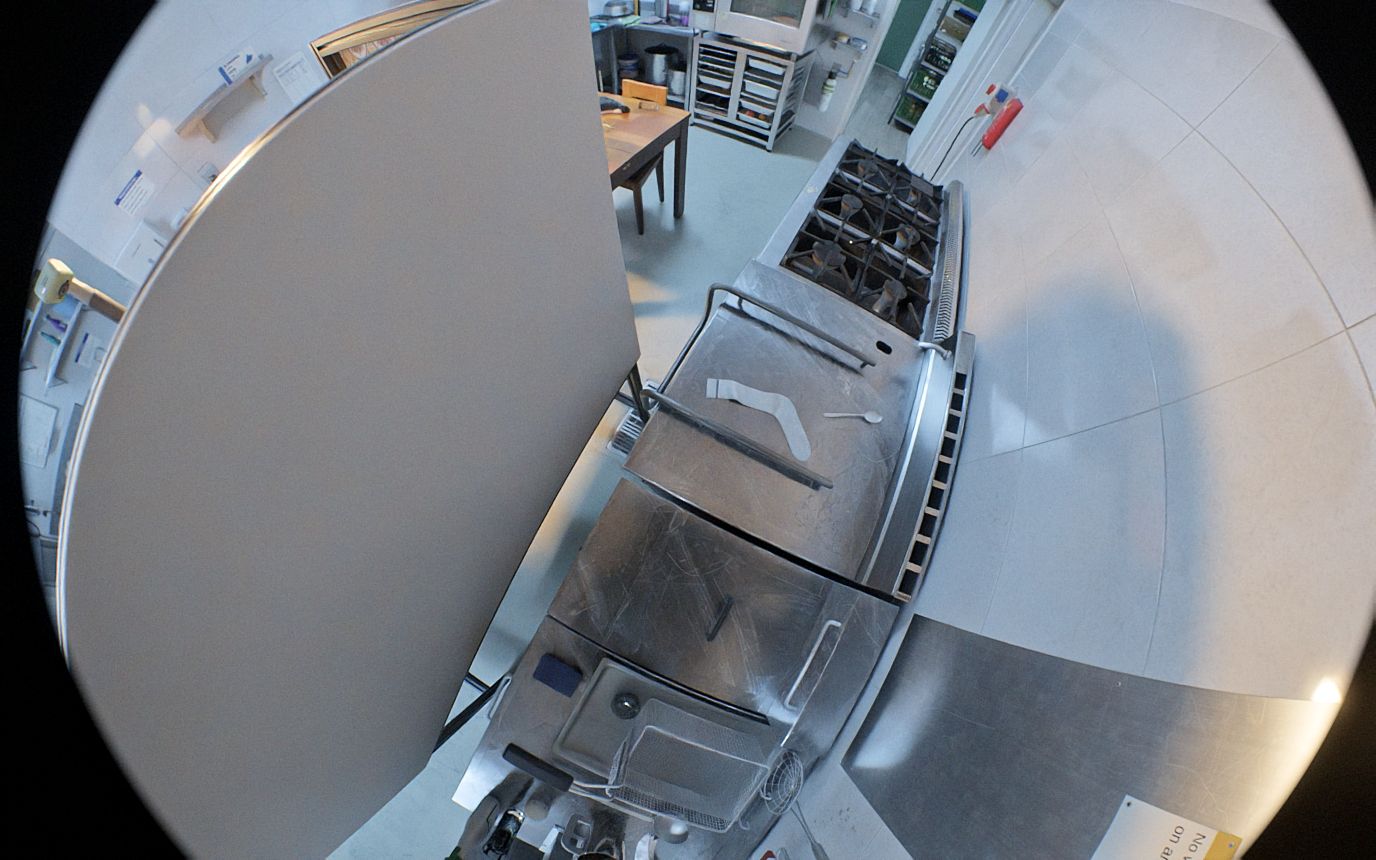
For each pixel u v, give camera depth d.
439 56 0.147
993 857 0.158
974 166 1.375
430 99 0.167
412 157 0.187
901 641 0.635
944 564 0.652
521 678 0.646
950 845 0.217
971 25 2.141
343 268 0.181
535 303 0.464
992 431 0.702
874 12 1.541
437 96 0.170
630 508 0.807
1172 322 0.288
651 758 0.614
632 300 1.969
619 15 1.972
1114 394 0.389
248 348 0.126
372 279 0.212
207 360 0.096
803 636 0.747
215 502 0.115
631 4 2.057
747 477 0.858
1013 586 0.448
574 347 0.646
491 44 0.175
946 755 0.347
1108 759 0.142
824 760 0.573
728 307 1.005
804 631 0.748
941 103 2.138
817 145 2.734
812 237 1.110
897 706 0.516
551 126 0.300
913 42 3.466
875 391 0.970
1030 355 0.654
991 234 1.025
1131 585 0.247
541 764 0.388
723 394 0.916
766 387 0.938
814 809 0.476
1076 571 0.344
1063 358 0.541
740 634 0.735
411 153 0.184
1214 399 0.201
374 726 0.347
